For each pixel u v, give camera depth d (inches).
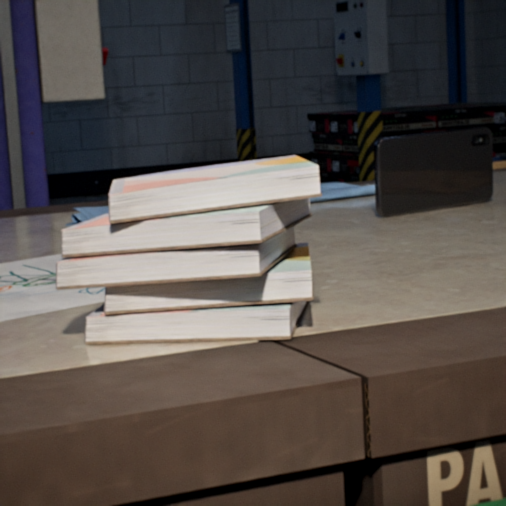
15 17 90.88
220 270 25.15
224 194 25.35
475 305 28.14
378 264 34.80
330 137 322.40
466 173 47.80
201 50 350.62
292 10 359.93
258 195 25.41
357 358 23.72
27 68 91.59
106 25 339.51
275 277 25.80
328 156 324.72
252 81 341.85
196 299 25.91
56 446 20.21
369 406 22.31
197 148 353.16
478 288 30.24
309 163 26.27
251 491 21.91
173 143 350.28
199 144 353.27
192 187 25.29
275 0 357.60
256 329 25.70
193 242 25.10
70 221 50.24
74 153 339.75
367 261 35.46
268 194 25.42
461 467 23.48
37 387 22.84
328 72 366.31
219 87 353.81
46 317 29.58
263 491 22.00
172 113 349.26
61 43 92.36
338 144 319.30
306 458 21.99
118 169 343.81
